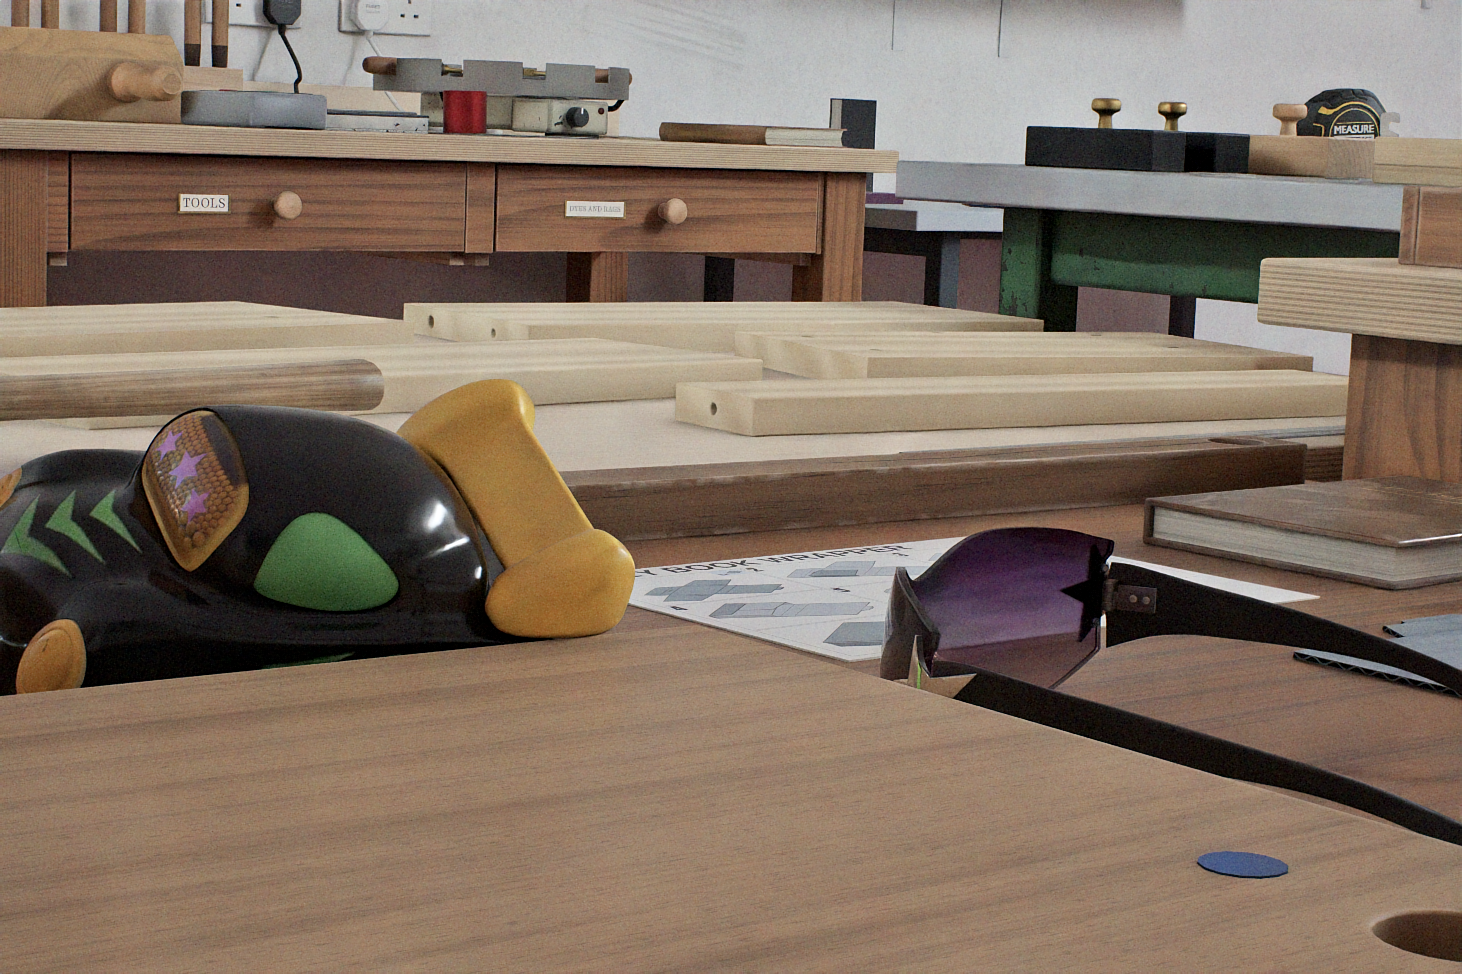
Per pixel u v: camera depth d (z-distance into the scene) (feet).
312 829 1.142
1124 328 15.662
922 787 1.257
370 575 1.540
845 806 1.216
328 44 12.253
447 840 1.133
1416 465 3.812
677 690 1.453
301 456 1.545
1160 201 5.947
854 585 2.654
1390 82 16.829
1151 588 2.086
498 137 10.220
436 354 4.434
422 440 1.695
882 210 11.947
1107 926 1.045
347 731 1.326
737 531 2.980
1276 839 1.187
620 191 10.729
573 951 0.987
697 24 13.505
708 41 13.561
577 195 10.605
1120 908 1.070
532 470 1.662
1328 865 1.147
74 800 1.174
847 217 11.450
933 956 0.998
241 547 1.502
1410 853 1.172
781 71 13.870
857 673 1.518
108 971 0.944
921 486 3.134
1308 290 3.830
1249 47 16.000
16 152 9.160
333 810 1.174
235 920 1.009
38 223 9.242
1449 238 3.776
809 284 11.491
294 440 1.556
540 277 13.126
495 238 10.404
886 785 1.258
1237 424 4.374
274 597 1.517
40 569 1.503
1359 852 1.170
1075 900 1.079
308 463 1.542
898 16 14.286
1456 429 3.753
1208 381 4.488
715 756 1.303
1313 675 2.297
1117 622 2.106
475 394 1.706
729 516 2.971
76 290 11.662
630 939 1.005
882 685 1.487
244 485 1.517
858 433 4.027
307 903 1.035
